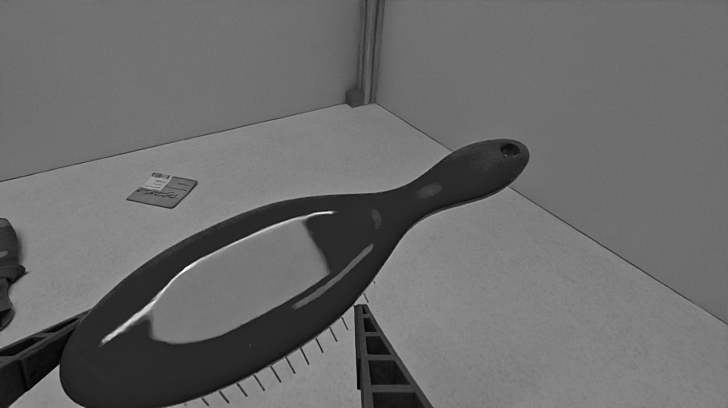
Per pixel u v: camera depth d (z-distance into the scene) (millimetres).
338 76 788
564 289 404
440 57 612
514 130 528
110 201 508
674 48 336
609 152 420
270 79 695
